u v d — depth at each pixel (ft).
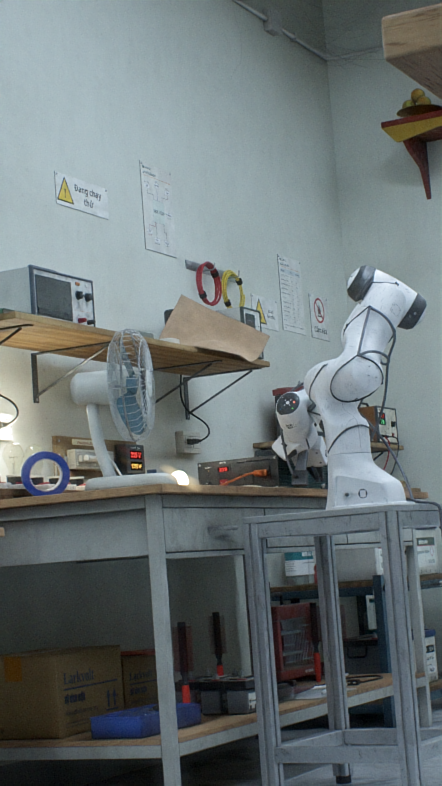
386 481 12.708
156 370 16.464
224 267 18.589
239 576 17.974
